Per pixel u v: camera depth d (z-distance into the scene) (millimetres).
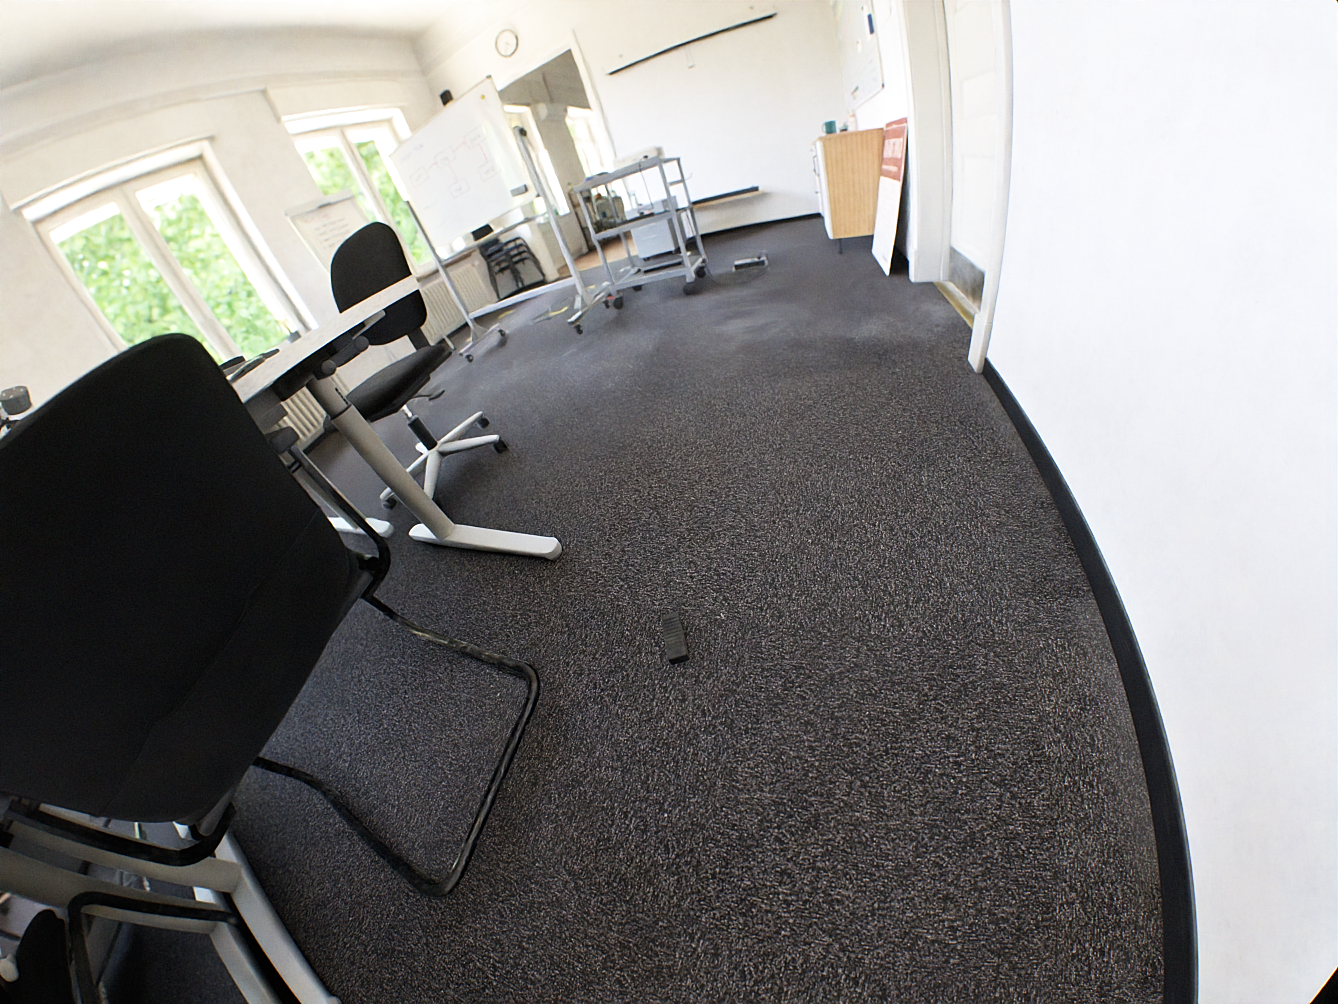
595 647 761
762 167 3365
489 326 3857
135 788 171
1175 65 156
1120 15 187
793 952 320
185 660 236
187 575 247
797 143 3093
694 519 946
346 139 2799
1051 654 467
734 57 2649
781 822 450
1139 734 322
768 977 303
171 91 1183
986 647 522
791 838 430
